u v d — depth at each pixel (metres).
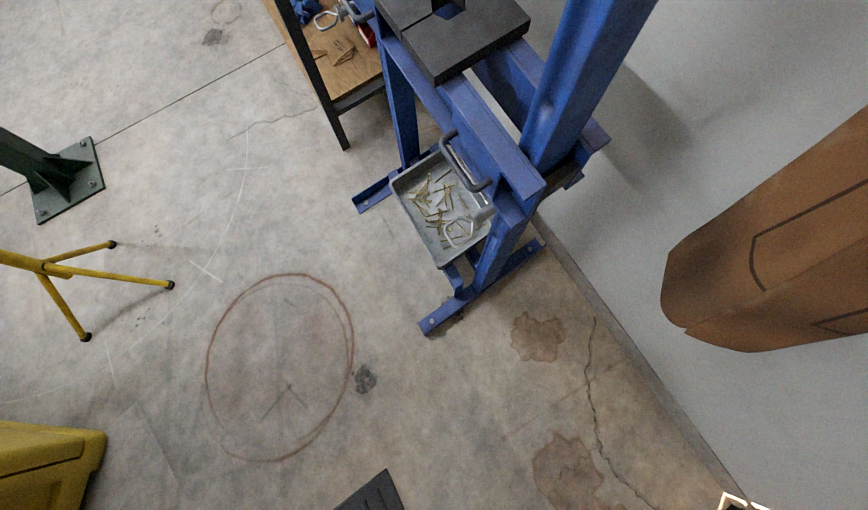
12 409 1.173
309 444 1.106
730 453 0.916
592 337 1.177
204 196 1.405
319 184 1.403
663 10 0.537
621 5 0.257
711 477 1.038
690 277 0.620
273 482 1.077
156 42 1.684
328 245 1.318
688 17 0.511
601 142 0.460
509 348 1.176
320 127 1.491
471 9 0.515
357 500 1.016
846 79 0.397
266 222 1.358
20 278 1.322
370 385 1.155
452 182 1.222
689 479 1.039
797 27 0.412
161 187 1.426
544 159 0.441
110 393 1.178
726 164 0.564
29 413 1.167
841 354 0.546
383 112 1.503
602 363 1.150
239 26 1.697
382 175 1.405
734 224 0.566
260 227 1.352
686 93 0.566
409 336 1.201
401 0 0.526
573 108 0.362
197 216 1.378
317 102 1.533
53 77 1.637
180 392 1.171
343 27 1.370
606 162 0.808
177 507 1.065
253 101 1.548
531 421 1.104
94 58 1.666
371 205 1.359
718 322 0.586
